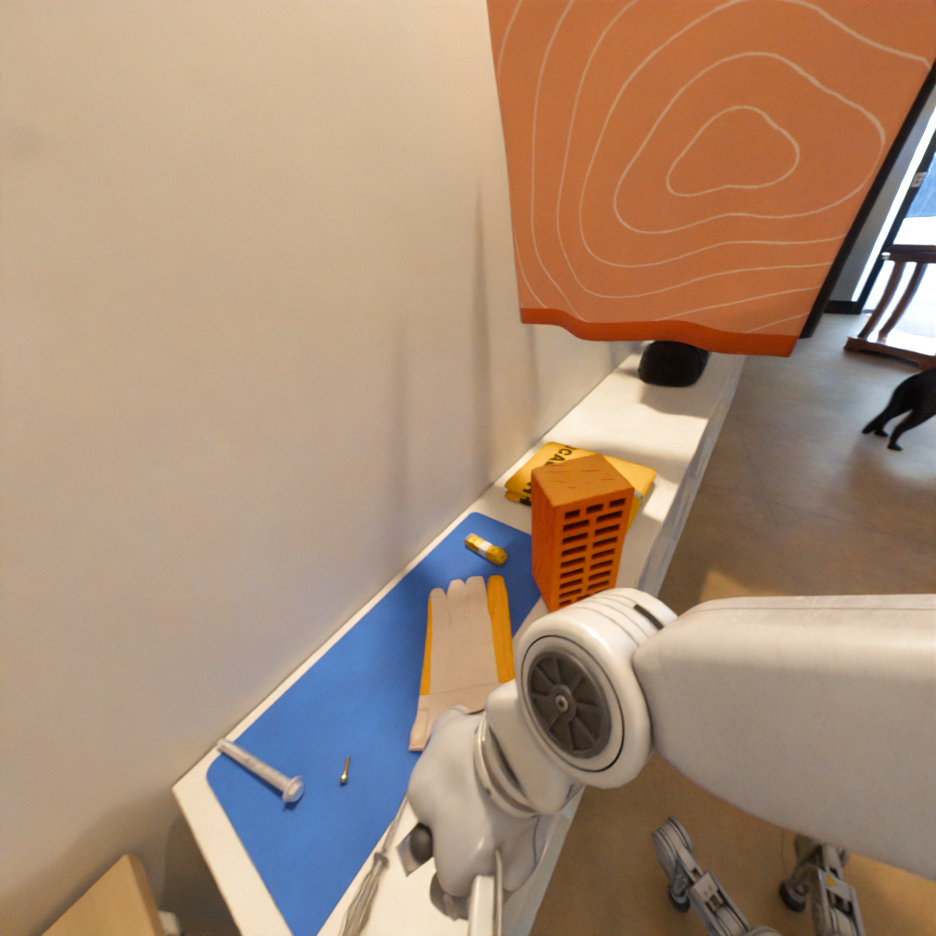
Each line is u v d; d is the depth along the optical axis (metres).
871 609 0.117
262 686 0.534
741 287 0.374
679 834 0.763
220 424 0.400
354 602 0.640
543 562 0.573
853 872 0.861
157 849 0.471
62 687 0.352
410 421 0.633
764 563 1.587
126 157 0.296
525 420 0.978
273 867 0.392
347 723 0.500
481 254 0.666
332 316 0.470
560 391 1.113
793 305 0.372
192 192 0.333
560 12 0.359
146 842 0.457
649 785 1.021
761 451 2.259
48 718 0.349
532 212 0.474
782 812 0.109
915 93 0.276
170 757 0.453
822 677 0.103
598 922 0.834
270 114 0.363
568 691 0.155
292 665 0.568
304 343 0.450
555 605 0.593
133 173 0.301
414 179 0.513
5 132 0.249
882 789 0.094
